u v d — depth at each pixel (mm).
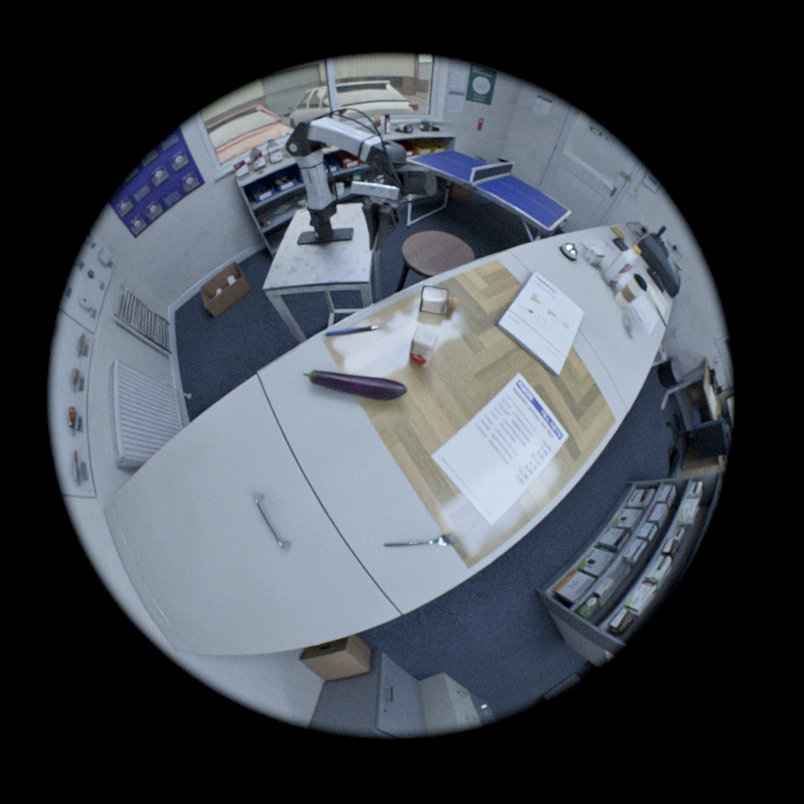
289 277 670
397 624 1108
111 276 765
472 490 478
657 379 1588
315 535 452
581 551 1155
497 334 580
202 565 406
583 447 499
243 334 1652
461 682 882
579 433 509
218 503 460
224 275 1681
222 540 434
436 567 434
